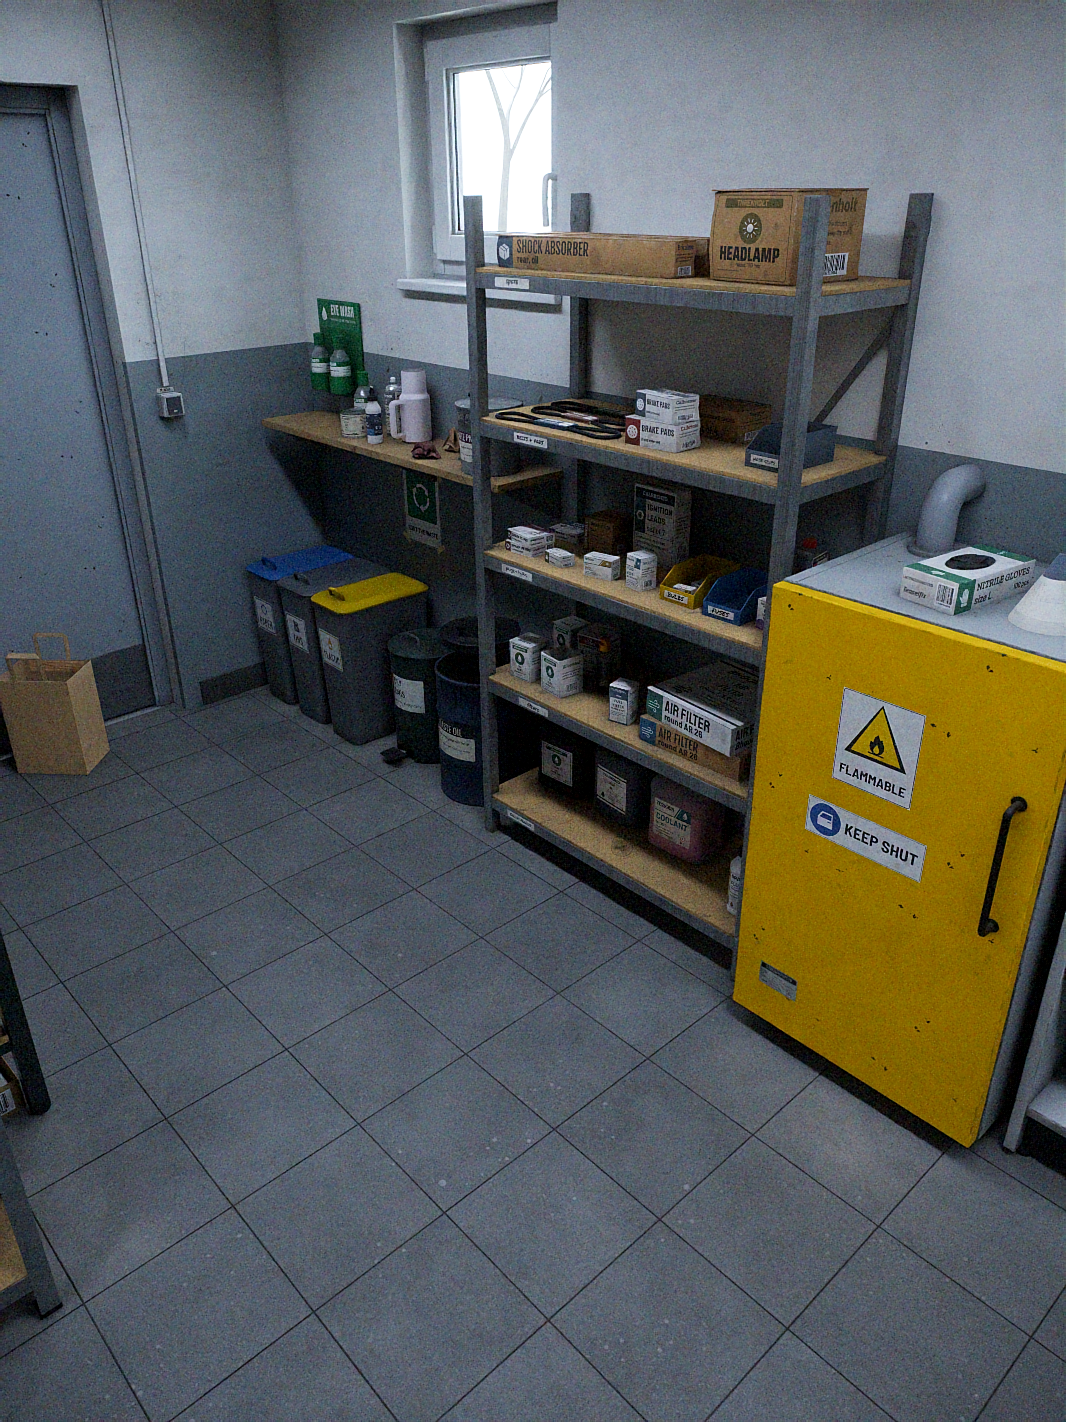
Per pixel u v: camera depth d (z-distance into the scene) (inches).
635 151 102.18
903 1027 84.86
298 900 118.01
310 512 164.70
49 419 138.46
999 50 76.27
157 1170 85.79
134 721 158.00
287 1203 82.90
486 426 107.03
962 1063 81.59
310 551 161.69
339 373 145.67
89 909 116.89
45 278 132.75
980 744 72.07
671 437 92.46
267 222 145.17
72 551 146.05
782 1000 94.28
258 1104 91.86
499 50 115.30
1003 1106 86.86
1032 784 70.16
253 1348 72.59
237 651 163.85
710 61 93.39
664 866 113.77
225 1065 95.97
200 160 136.54
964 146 80.01
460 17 118.47
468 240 100.50
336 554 160.27
